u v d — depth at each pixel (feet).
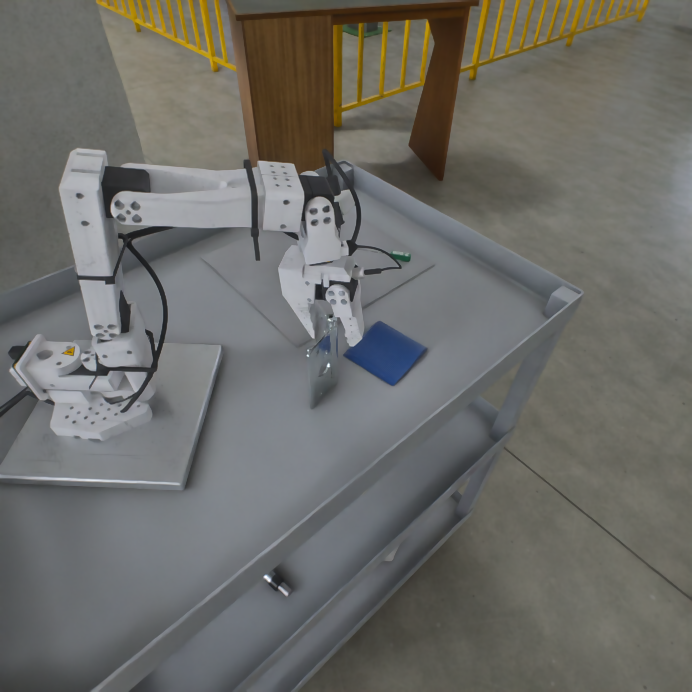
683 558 3.751
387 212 2.546
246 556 1.321
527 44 13.177
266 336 1.903
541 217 7.125
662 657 3.293
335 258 1.282
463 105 10.087
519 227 6.932
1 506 1.409
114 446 1.499
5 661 1.146
